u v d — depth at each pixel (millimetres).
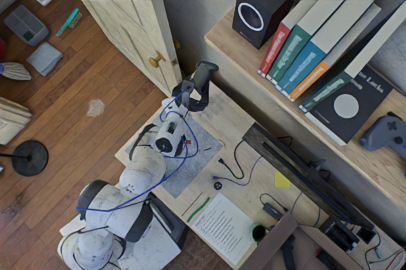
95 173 2117
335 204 929
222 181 1380
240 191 1373
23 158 2036
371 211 1495
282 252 1299
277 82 639
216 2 963
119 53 2266
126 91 2217
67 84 2224
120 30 1532
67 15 2316
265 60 590
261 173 1387
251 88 1354
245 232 1343
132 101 2205
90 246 737
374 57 648
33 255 2024
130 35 1457
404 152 606
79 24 2304
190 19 1234
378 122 618
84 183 2105
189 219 1350
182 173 1384
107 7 1322
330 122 621
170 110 1069
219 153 1402
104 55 2263
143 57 1681
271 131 1662
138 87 2222
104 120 2180
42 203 2081
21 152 2117
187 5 1146
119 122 2178
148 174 802
